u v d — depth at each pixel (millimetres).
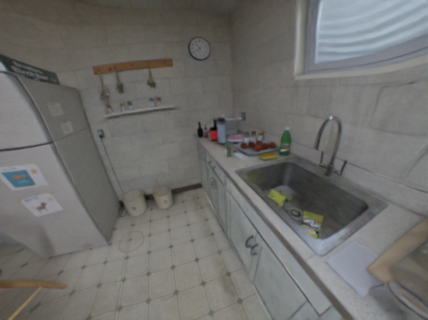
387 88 481
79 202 1096
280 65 1026
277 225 510
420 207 452
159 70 1512
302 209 825
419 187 456
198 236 1504
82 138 1301
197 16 1382
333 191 707
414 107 432
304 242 431
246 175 917
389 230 411
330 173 746
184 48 1495
